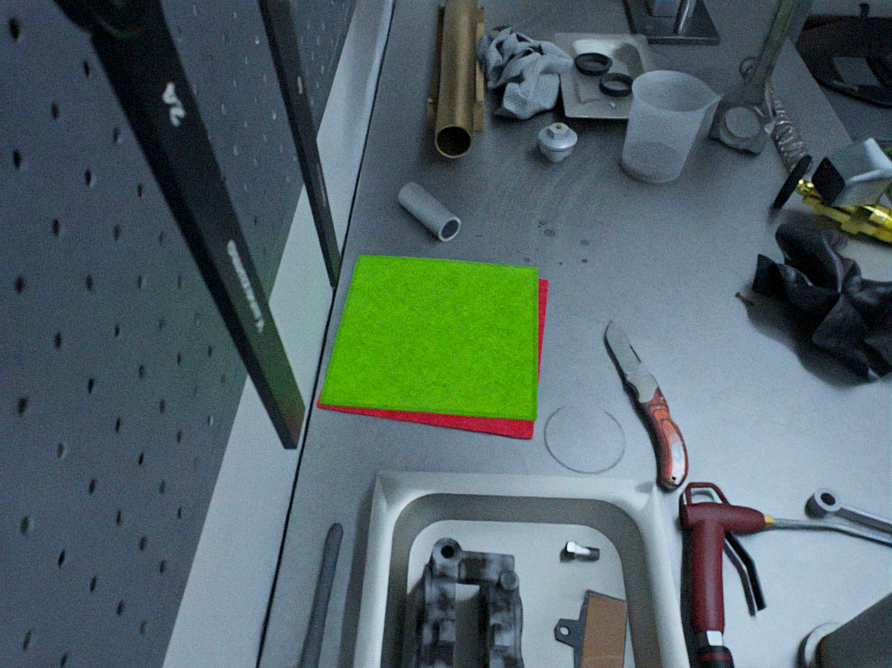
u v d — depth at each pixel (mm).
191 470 319
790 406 652
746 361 688
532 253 792
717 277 767
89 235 226
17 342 191
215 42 332
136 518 266
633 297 746
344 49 782
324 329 721
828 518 576
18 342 192
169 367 292
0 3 180
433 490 560
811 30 1620
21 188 191
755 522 556
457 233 814
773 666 500
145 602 276
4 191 184
